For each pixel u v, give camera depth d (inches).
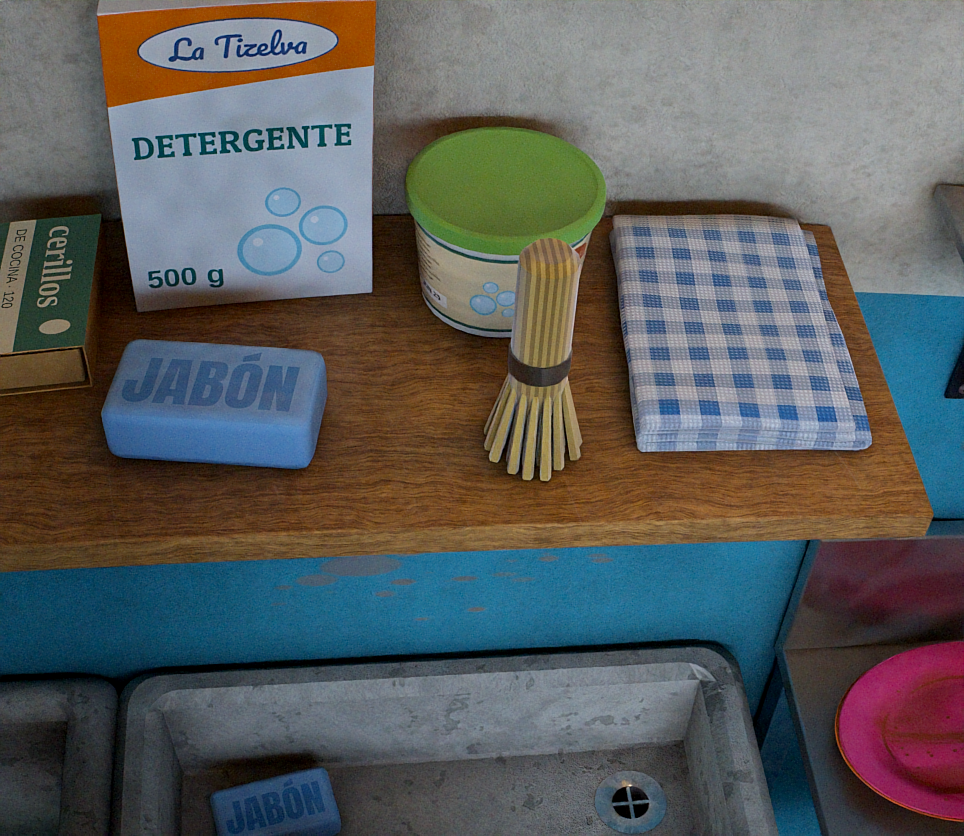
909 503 28.88
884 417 30.37
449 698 44.97
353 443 26.03
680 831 48.44
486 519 25.73
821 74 30.70
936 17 30.09
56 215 27.71
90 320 25.08
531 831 46.87
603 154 31.03
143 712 40.61
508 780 47.87
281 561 39.59
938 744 47.71
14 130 25.58
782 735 52.50
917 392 40.79
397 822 45.66
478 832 46.29
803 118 31.64
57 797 43.47
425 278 28.16
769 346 29.57
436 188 26.93
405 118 28.70
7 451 23.64
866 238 35.30
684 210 33.05
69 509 23.26
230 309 27.44
